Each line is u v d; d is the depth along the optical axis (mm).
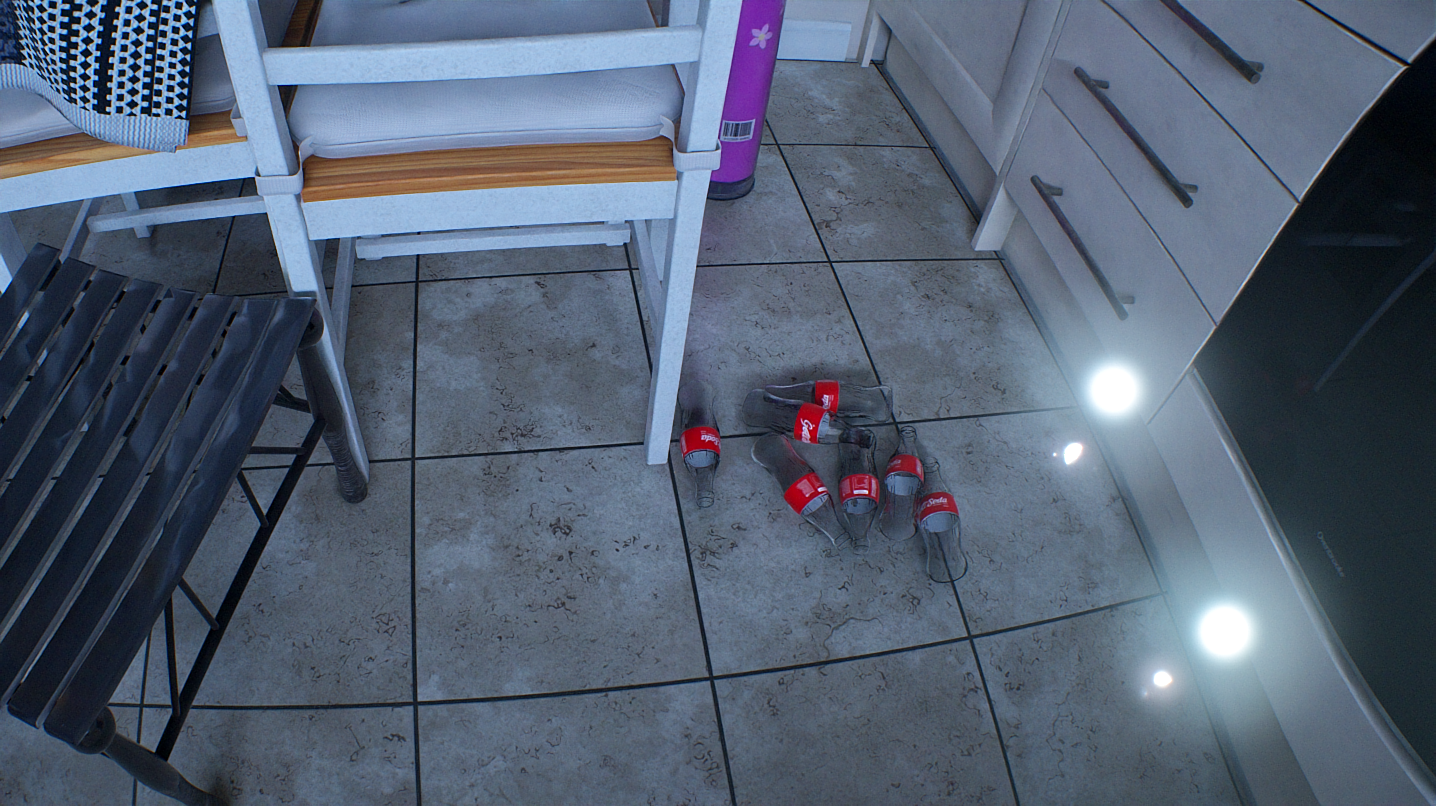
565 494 1088
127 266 1332
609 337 1257
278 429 1135
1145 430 1057
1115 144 994
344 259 1068
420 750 876
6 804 779
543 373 1210
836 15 1734
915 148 1606
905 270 1376
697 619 986
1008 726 896
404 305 1285
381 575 1007
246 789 832
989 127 1315
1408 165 570
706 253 1378
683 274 886
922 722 904
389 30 849
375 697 912
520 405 1174
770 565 1032
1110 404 1139
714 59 681
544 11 886
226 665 922
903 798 848
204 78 821
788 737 896
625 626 978
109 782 816
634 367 1222
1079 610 990
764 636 974
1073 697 915
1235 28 735
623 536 1053
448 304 1289
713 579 1019
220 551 1015
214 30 720
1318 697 678
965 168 1509
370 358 1218
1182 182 871
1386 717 623
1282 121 695
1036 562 1036
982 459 1139
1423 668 578
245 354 799
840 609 996
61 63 633
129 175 844
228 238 1377
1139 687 917
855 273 1365
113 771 825
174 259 1343
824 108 1676
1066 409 1201
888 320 1301
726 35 661
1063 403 1208
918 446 1150
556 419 1161
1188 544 963
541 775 865
